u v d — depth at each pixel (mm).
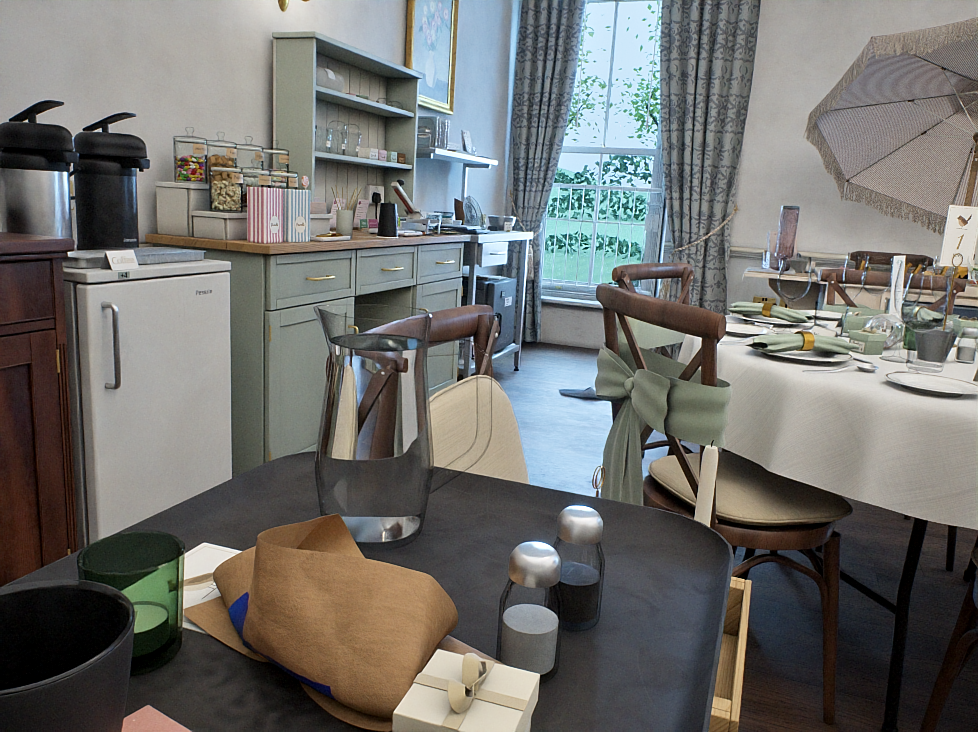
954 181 4261
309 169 3029
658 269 2455
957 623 1433
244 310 2447
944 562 2480
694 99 5085
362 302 3492
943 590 2287
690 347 1912
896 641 1583
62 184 1867
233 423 2543
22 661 353
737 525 1517
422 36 4163
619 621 534
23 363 1596
